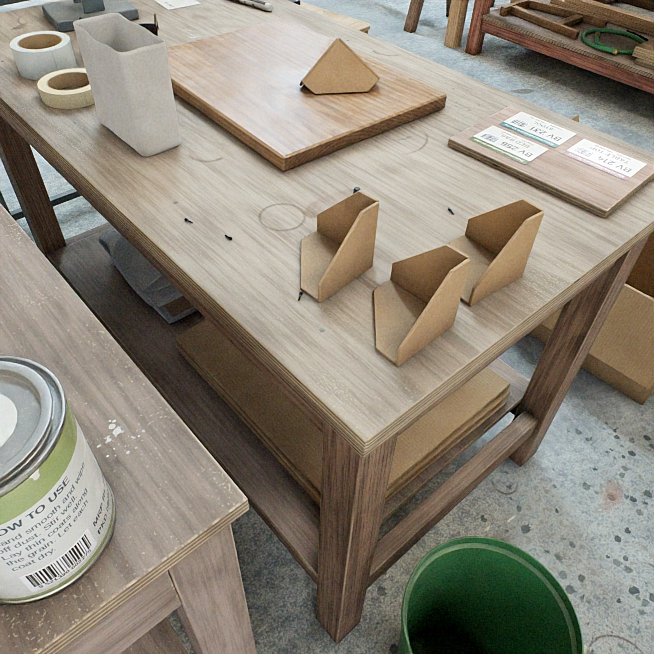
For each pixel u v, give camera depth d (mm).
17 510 324
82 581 402
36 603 392
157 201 776
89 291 1454
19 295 600
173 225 739
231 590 562
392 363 586
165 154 861
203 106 935
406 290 658
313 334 612
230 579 545
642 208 789
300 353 593
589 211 782
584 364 1567
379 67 1038
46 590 388
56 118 931
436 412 1152
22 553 349
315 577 1026
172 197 783
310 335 611
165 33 1196
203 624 563
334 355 592
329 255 698
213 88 963
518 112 955
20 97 980
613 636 1108
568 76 2925
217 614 573
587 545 1232
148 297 1340
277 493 1082
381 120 901
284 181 817
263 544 1218
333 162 855
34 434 328
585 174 824
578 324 1040
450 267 588
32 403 349
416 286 642
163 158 853
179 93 983
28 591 380
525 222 611
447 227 749
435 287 620
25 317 578
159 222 743
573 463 1370
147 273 1360
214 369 1216
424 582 904
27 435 334
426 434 1115
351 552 800
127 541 423
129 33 845
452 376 578
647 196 810
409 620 975
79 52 1118
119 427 491
